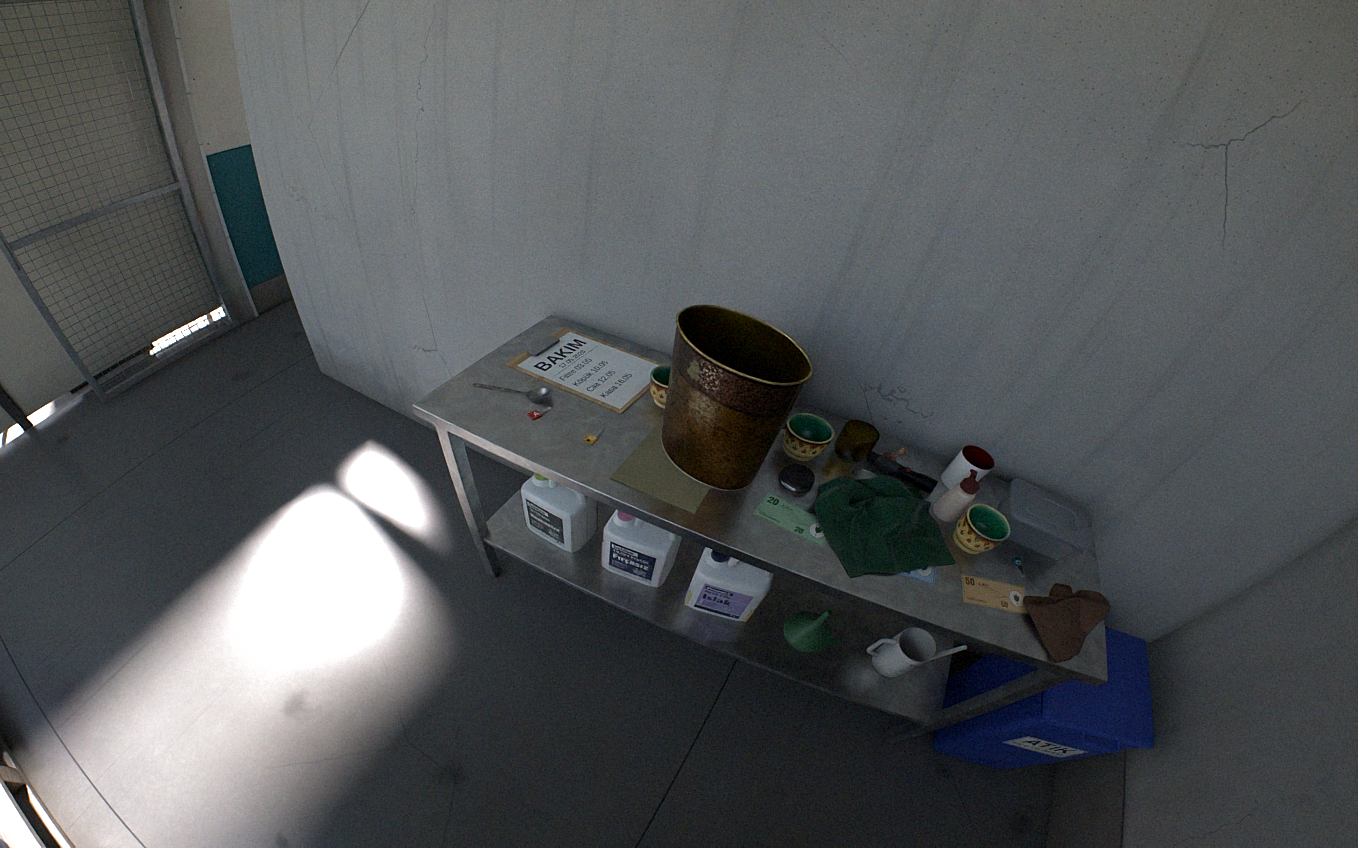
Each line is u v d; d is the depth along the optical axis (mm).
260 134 1269
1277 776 593
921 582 854
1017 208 736
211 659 1116
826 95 734
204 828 752
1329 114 381
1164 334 746
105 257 1591
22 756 648
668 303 1167
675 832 1081
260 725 1027
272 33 962
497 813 1037
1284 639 778
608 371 1165
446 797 1038
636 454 981
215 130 1674
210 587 1287
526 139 995
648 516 889
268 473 1697
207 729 957
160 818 720
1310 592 764
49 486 1310
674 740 1293
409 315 1591
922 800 1208
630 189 1000
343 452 1863
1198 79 461
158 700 956
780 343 857
